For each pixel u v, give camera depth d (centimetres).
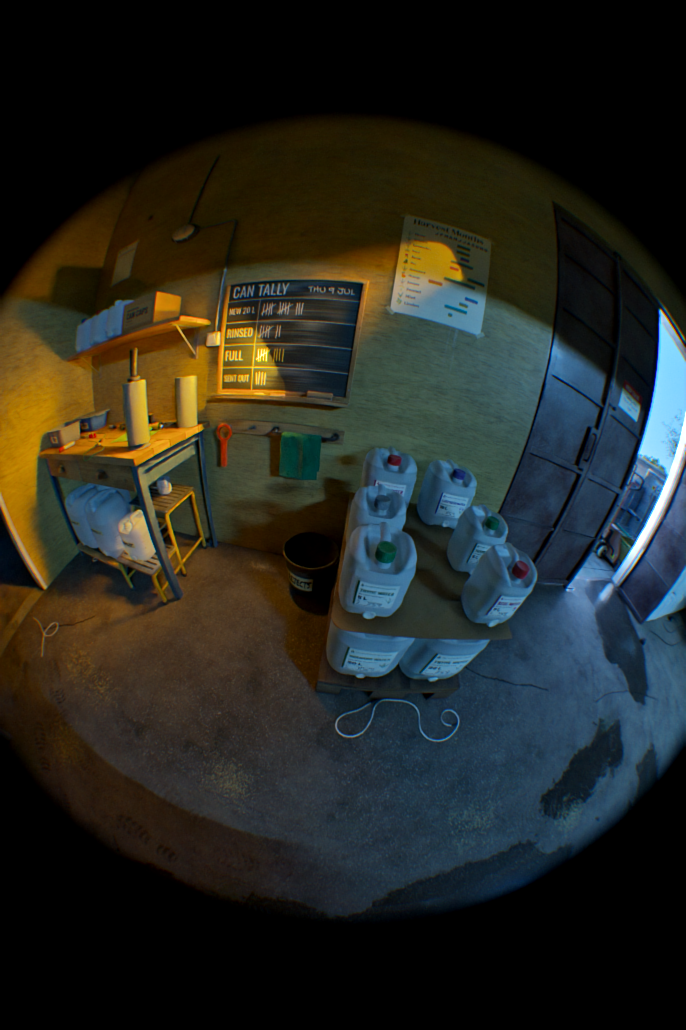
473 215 43.9
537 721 72.9
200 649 95.7
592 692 77.0
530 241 43.7
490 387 95.3
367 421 112.0
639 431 85.5
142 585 115.2
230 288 76.6
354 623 64.7
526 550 149.8
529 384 90.1
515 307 70.3
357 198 47.4
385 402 106.4
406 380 99.8
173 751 52.2
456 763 63.0
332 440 110.2
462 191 34.2
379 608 61.6
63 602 82.1
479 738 71.9
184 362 98.3
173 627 100.7
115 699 58.6
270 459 126.2
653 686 54.8
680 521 81.1
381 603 60.3
